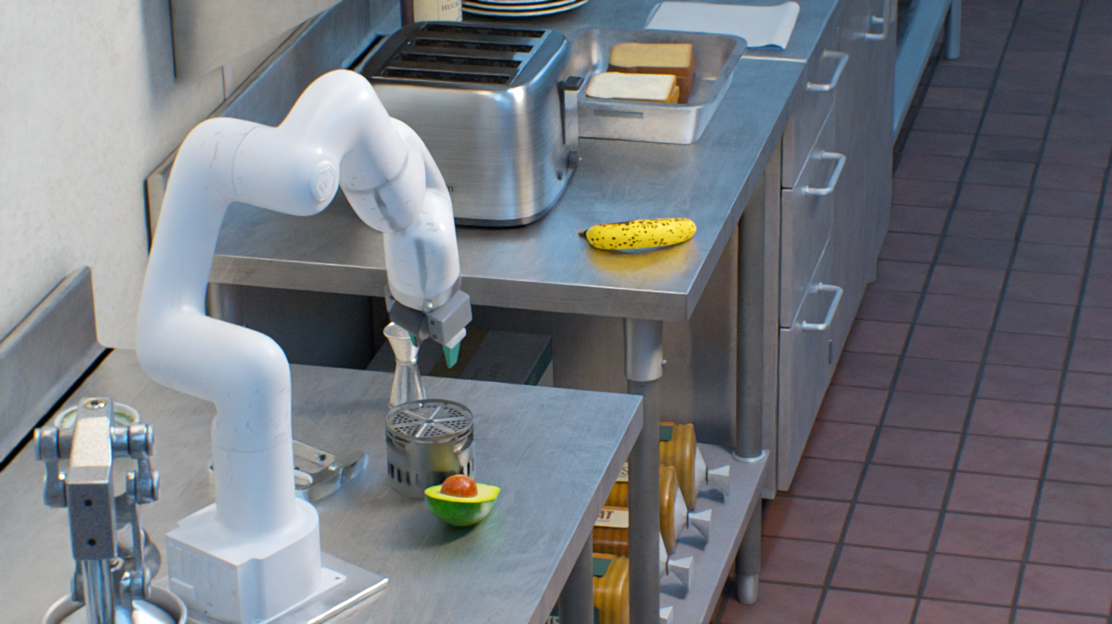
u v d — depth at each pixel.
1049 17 7.449
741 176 4.027
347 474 3.260
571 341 4.748
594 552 4.208
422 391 3.427
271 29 3.808
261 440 2.925
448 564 3.087
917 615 4.726
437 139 3.830
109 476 2.407
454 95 3.809
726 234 3.904
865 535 4.973
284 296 4.386
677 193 3.974
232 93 4.082
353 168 2.976
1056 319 5.764
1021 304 5.832
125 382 3.506
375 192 3.005
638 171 4.050
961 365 5.579
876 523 5.011
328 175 2.904
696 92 4.333
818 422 5.367
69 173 3.555
